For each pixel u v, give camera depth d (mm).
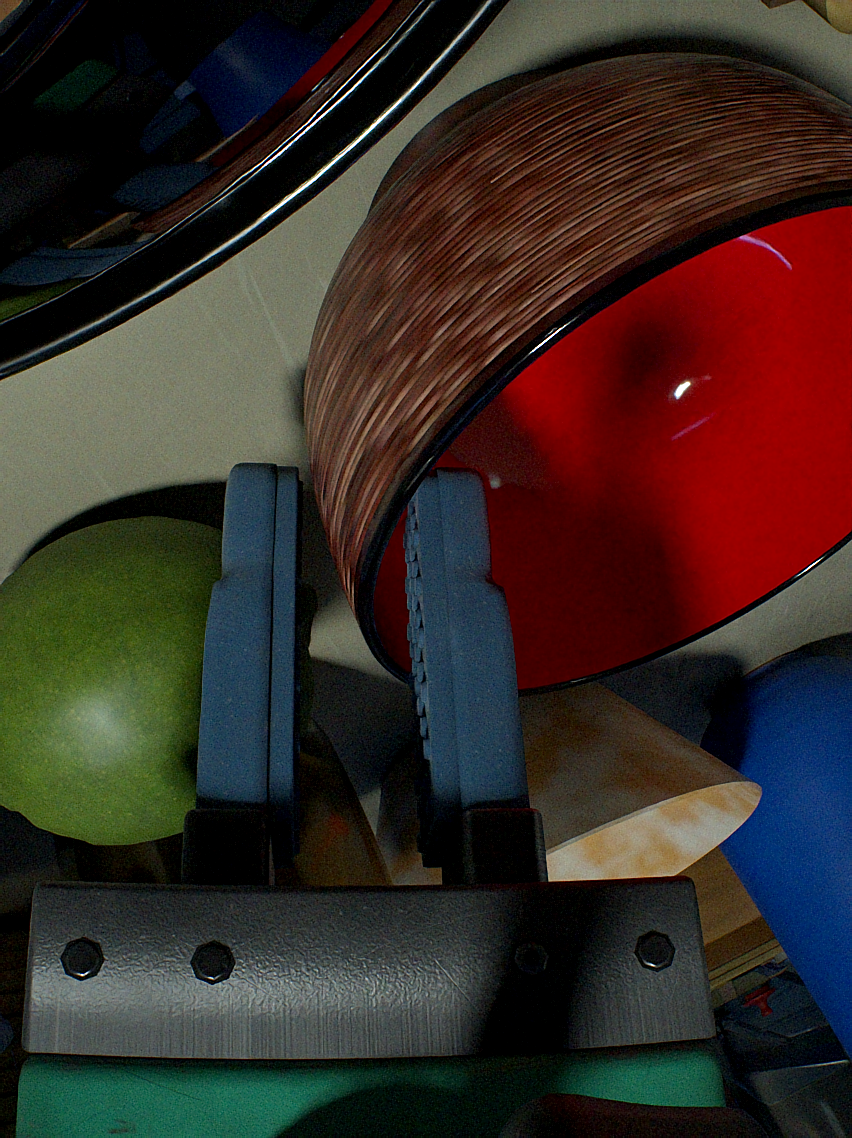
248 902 118
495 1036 113
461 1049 112
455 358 120
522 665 195
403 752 380
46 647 178
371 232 138
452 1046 112
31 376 175
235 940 115
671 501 214
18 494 196
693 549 211
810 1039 4030
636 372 211
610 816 313
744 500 209
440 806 136
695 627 205
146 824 189
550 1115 60
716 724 464
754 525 207
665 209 112
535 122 126
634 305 202
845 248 179
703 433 213
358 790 393
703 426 213
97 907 115
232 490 159
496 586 155
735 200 111
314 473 152
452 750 140
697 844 422
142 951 113
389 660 159
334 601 276
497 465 210
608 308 201
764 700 446
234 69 57
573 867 443
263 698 140
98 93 52
